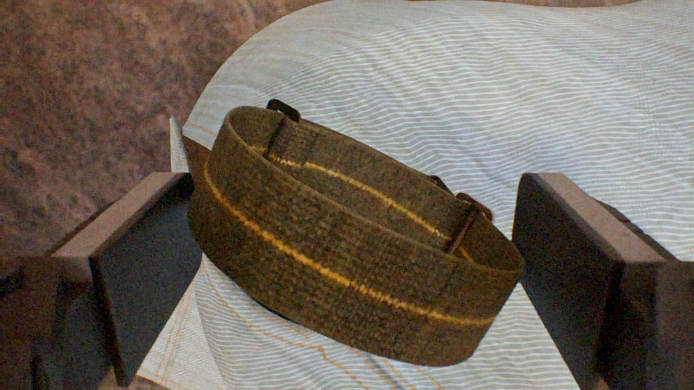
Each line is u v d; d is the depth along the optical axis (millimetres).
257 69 184
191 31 299
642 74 138
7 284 55
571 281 72
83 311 62
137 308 74
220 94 195
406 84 155
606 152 135
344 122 157
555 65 146
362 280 71
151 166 300
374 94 156
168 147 300
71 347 60
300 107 159
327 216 69
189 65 299
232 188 76
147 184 88
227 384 165
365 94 156
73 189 304
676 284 54
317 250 70
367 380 151
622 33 148
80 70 304
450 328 77
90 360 64
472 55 152
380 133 157
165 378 296
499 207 148
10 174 307
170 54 300
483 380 136
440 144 154
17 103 307
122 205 79
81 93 304
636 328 58
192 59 299
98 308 66
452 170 154
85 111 304
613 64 142
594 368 67
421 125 155
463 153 152
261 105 165
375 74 156
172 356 295
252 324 156
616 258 61
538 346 130
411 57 156
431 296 73
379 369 151
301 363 155
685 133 128
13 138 307
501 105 148
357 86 157
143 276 76
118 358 69
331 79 158
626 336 60
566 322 74
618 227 69
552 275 79
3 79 308
